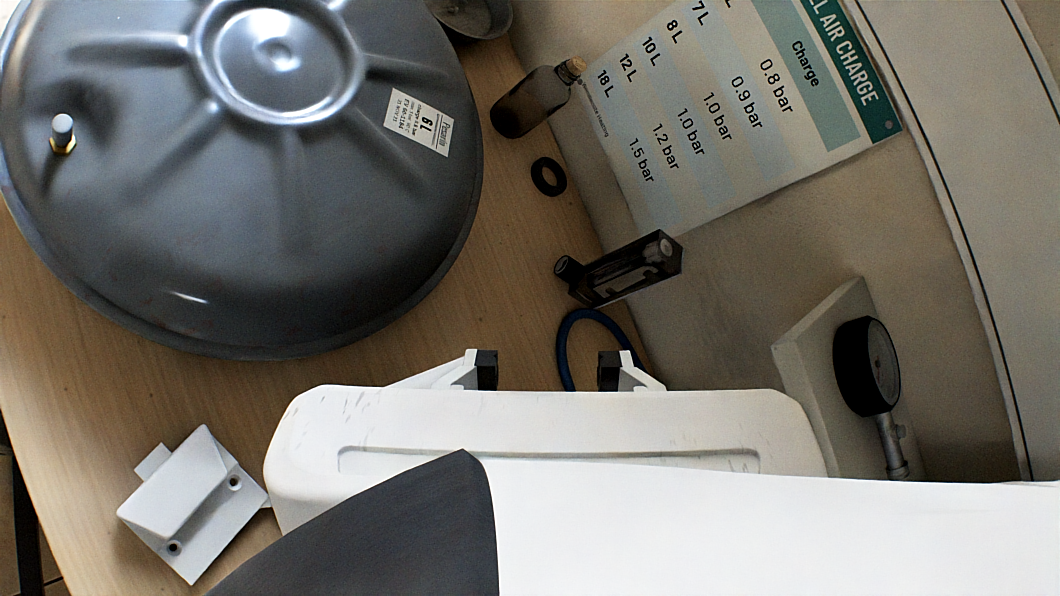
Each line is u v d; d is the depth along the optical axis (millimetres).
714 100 456
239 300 277
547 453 200
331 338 326
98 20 250
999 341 315
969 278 325
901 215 380
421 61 386
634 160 523
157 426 291
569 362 500
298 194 297
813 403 306
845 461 310
